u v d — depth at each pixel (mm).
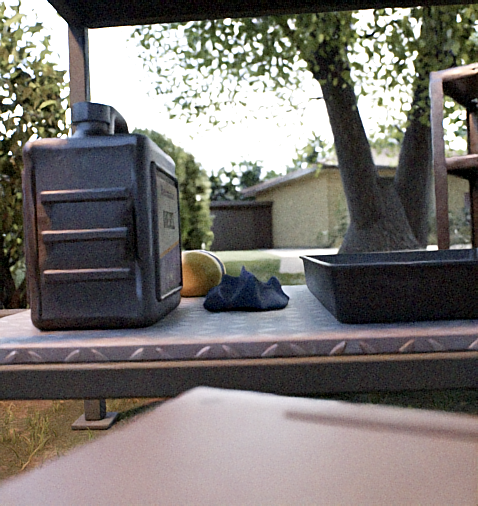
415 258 882
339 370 443
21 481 184
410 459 188
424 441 204
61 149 535
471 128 2739
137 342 464
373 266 490
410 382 439
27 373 460
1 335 531
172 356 460
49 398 460
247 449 205
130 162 532
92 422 985
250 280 650
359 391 442
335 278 505
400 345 447
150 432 228
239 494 168
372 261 886
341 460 190
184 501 164
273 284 718
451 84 2364
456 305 496
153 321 540
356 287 500
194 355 458
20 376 461
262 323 541
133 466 193
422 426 217
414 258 882
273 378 446
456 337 444
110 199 530
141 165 533
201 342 458
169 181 644
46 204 537
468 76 2126
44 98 2426
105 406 1021
